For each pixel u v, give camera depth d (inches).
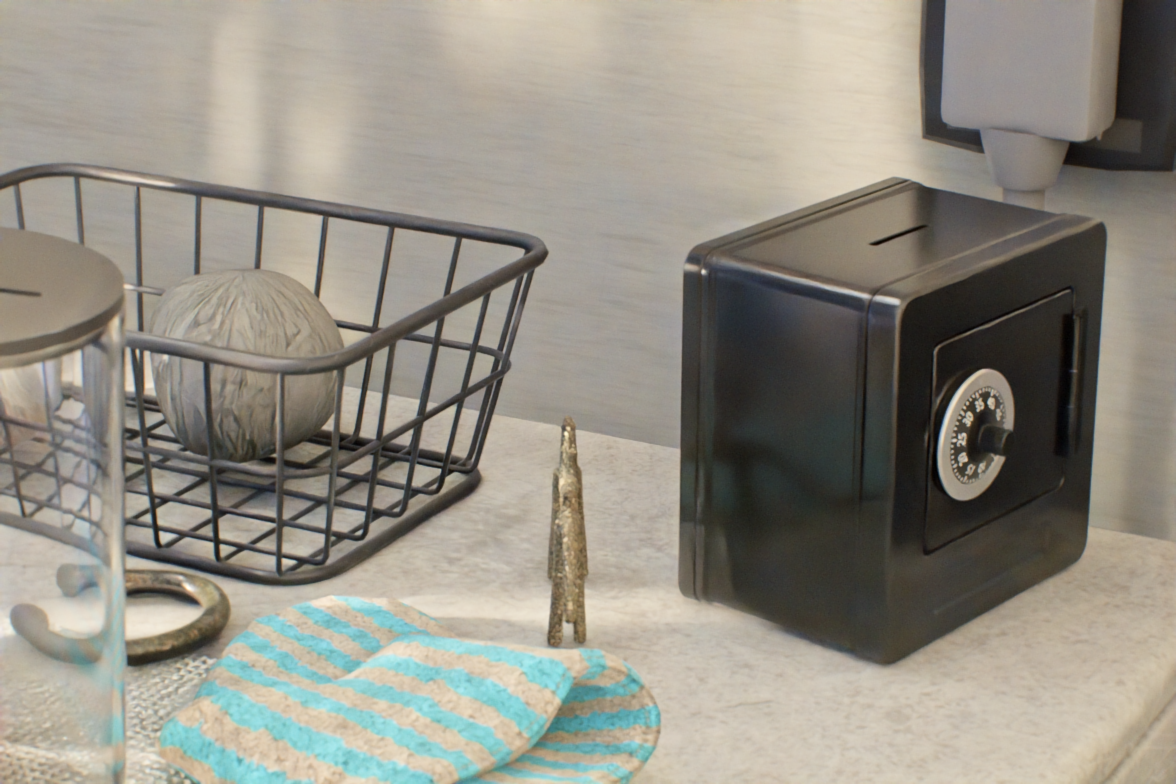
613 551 41.20
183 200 57.44
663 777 34.72
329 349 42.65
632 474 44.01
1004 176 45.35
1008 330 37.99
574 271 53.75
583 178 53.09
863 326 36.29
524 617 39.05
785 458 37.66
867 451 36.72
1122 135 45.59
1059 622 39.01
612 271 53.38
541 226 53.80
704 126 51.64
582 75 52.48
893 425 36.40
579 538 37.90
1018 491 39.10
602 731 34.06
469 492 43.23
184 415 42.36
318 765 32.32
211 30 55.95
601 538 41.65
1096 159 45.91
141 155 57.60
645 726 33.88
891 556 37.00
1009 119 44.86
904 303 35.98
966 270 37.00
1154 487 49.66
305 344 42.28
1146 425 49.40
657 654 37.98
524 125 53.34
